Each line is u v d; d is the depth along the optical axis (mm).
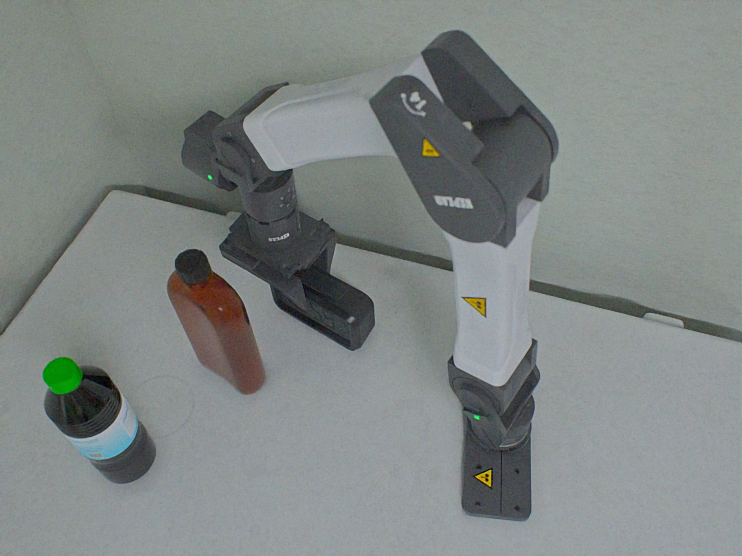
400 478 756
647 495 736
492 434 728
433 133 451
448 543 714
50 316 899
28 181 931
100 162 1067
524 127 486
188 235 973
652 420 786
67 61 946
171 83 974
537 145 487
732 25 659
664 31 685
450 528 723
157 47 928
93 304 908
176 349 863
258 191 684
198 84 958
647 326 860
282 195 698
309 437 788
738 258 883
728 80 703
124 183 1139
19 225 934
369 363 842
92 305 907
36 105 911
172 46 918
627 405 798
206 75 939
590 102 776
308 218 795
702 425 781
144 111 1040
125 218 996
